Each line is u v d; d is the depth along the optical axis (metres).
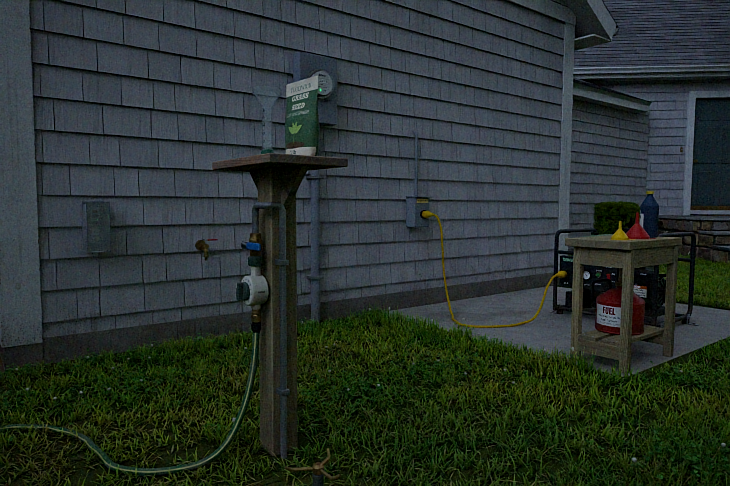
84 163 2.635
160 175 2.871
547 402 1.987
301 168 1.507
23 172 2.474
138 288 2.837
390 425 1.876
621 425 1.887
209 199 3.047
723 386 2.220
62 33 2.544
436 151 4.121
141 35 2.766
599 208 8.429
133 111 2.770
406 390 2.235
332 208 3.563
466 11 4.238
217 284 3.104
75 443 1.729
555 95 5.037
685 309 4.010
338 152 3.574
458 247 4.340
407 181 3.965
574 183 8.039
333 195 3.554
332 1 3.463
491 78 4.468
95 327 2.718
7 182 2.439
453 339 3.033
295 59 3.277
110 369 2.465
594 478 1.508
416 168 3.941
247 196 3.176
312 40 3.392
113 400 2.088
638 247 2.447
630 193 9.087
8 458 1.625
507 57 4.586
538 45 4.824
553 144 5.064
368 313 3.529
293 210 1.638
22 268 2.494
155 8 2.800
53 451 1.673
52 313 2.591
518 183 4.762
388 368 2.480
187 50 2.912
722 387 2.198
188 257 2.991
